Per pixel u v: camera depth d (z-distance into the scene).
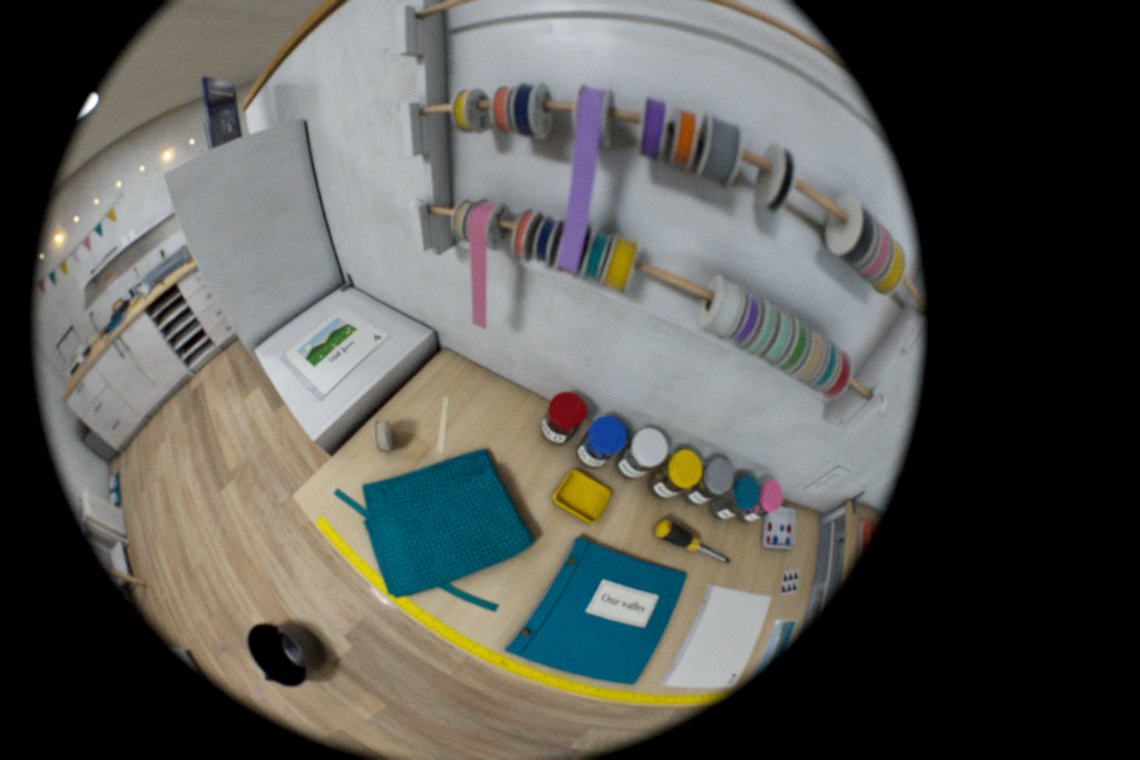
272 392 1.533
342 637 0.498
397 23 0.167
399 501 0.370
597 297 0.350
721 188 0.168
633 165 0.215
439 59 0.230
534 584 0.272
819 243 0.107
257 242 0.512
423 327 0.642
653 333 0.322
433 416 0.517
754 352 0.171
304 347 0.587
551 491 0.395
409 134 0.267
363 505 0.370
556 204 0.296
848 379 0.082
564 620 0.211
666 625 0.157
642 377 0.372
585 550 0.303
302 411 0.454
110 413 0.623
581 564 0.281
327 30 0.266
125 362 0.822
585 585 0.252
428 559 0.294
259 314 0.584
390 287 0.663
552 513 0.364
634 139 0.198
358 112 0.379
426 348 0.633
